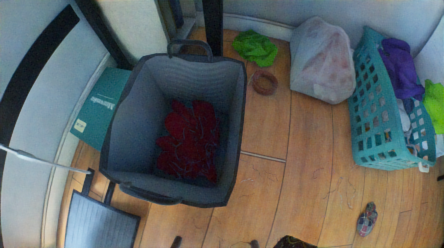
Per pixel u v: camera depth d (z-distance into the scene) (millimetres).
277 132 516
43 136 395
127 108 359
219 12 307
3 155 195
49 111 412
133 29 481
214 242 399
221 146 510
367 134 370
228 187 257
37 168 366
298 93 565
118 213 380
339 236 338
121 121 341
